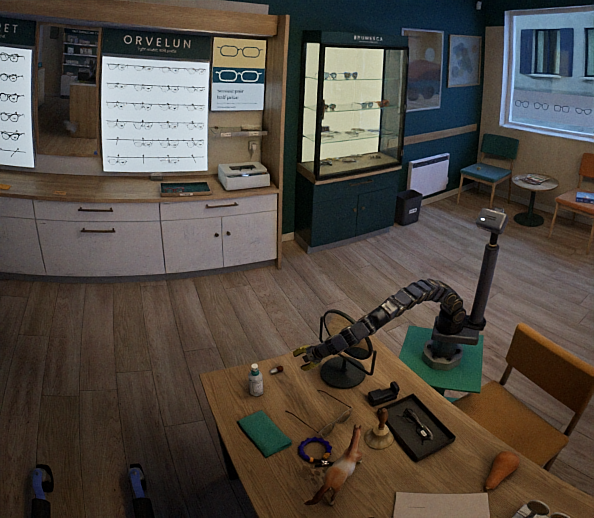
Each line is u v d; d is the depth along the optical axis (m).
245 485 0.352
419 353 1.003
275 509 0.292
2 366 0.740
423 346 1.043
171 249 2.007
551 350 0.737
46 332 1.115
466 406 0.767
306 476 0.400
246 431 0.523
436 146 3.853
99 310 1.472
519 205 3.495
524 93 3.947
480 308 0.977
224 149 2.653
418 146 3.709
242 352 1.429
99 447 0.571
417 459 0.440
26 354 0.897
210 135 2.607
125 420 0.769
